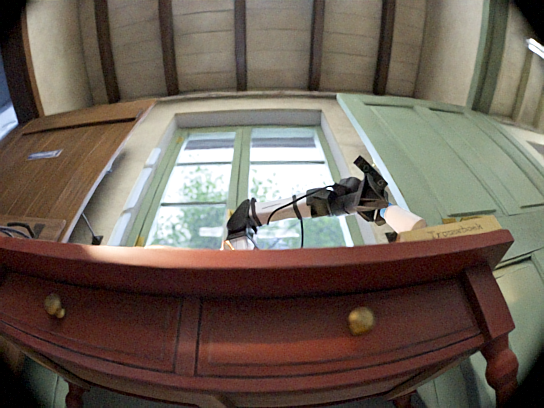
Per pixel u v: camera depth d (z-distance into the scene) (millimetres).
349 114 1354
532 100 2270
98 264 304
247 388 253
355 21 1986
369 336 296
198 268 305
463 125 1302
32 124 1355
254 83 2367
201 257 316
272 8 1940
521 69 2031
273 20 1995
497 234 332
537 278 538
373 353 279
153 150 1591
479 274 331
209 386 252
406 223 542
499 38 1174
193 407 500
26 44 1141
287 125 2087
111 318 302
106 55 1933
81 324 286
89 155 1072
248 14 1952
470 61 1455
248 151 1795
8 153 1111
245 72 2177
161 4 1717
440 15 1646
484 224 354
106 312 307
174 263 307
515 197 821
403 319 309
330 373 273
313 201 793
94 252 311
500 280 562
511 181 902
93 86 2215
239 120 2068
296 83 2378
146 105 1480
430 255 314
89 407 521
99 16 1674
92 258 303
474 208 789
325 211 817
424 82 2171
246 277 318
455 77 1689
